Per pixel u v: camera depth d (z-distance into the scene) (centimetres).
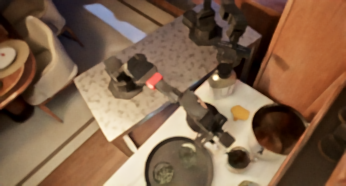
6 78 154.5
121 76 111.5
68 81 188.5
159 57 130.8
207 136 81.8
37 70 190.7
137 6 293.3
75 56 260.1
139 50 135.3
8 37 173.0
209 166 93.3
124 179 95.2
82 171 191.1
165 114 209.7
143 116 112.5
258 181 89.1
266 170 90.8
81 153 199.3
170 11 273.7
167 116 208.4
